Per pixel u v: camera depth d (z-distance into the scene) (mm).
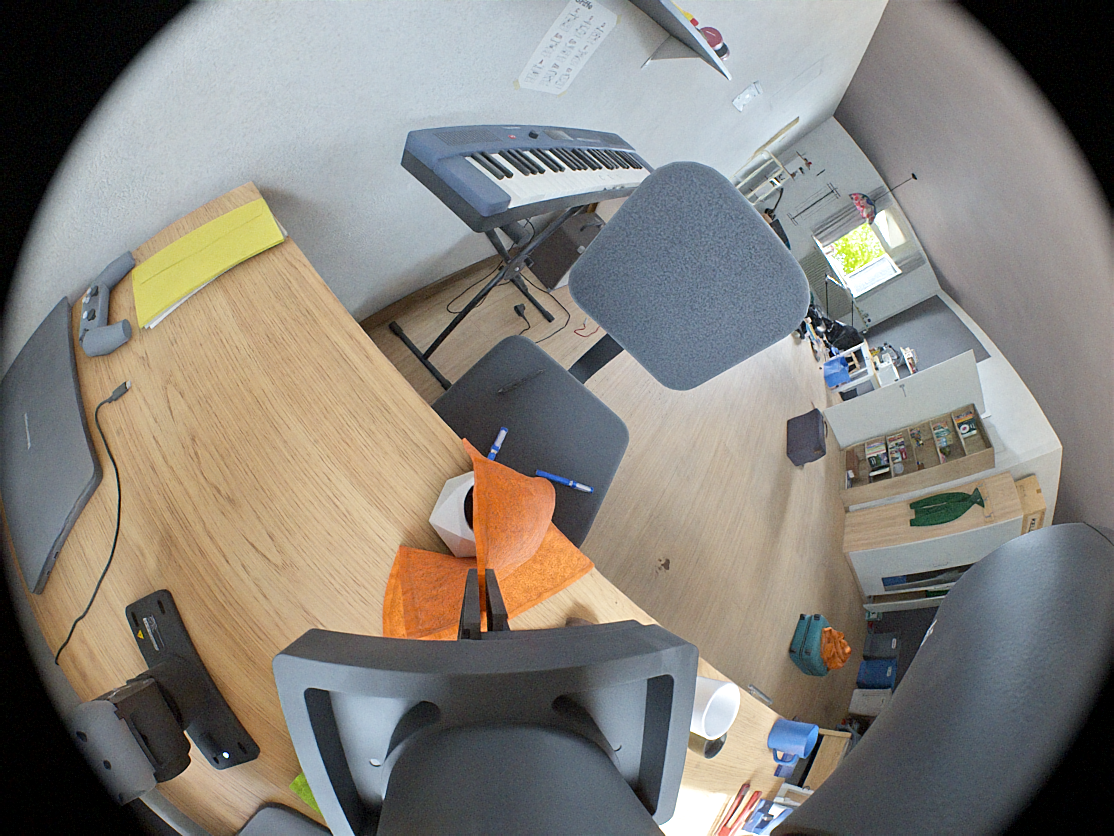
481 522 178
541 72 481
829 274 4792
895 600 2630
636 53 533
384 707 56
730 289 510
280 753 140
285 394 256
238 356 231
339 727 50
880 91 1042
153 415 160
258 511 217
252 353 241
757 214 406
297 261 285
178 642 120
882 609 2626
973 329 2372
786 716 1594
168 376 176
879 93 1086
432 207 745
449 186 416
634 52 525
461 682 53
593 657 65
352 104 291
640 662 64
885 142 1857
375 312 979
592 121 811
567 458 730
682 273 527
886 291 4260
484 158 434
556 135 584
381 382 316
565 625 332
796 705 1685
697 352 631
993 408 1727
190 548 164
